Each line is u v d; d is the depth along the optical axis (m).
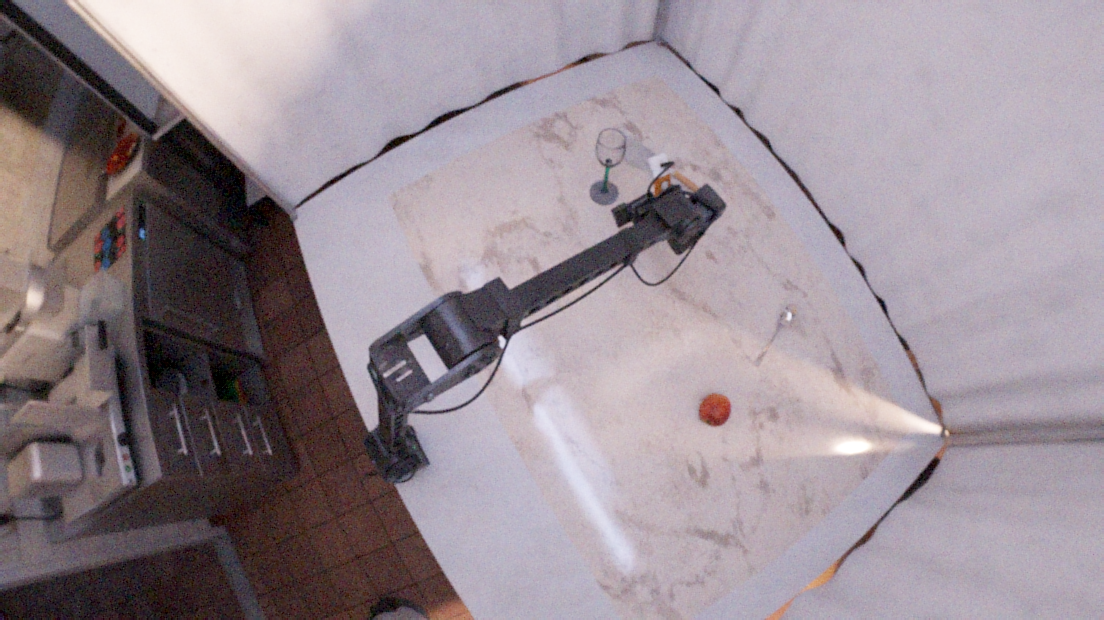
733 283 0.952
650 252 0.980
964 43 0.405
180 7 0.443
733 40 0.937
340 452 1.675
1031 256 0.458
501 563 0.810
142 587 1.452
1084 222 0.346
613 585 0.785
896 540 0.679
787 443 0.846
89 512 0.718
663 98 1.111
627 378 0.905
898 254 0.807
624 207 0.773
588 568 0.798
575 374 0.912
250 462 1.270
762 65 0.907
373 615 1.411
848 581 0.689
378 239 1.021
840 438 0.839
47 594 1.386
